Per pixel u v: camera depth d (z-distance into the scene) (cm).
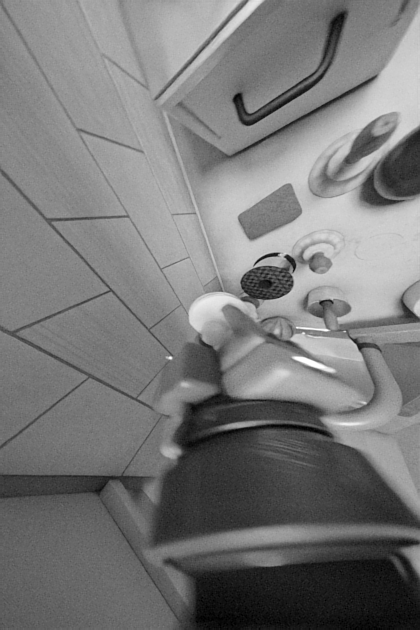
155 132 23.5
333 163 18.4
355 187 21.8
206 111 14.2
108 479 20.8
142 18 9.6
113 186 18.7
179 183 28.6
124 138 19.6
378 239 25.1
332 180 19.8
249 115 13.8
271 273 26.2
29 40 12.6
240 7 8.3
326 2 8.8
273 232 30.6
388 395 20.8
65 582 10.3
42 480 15.2
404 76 15.6
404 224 22.7
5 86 11.7
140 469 24.3
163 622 11.0
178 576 13.6
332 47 10.3
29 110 12.8
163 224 25.8
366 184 21.5
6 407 12.5
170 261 27.6
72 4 14.7
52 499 15.3
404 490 58.3
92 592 10.5
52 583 9.9
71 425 16.3
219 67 10.7
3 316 12.2
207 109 14.0
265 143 22.6
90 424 17.9
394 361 56.9
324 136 20.1
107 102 17.7
